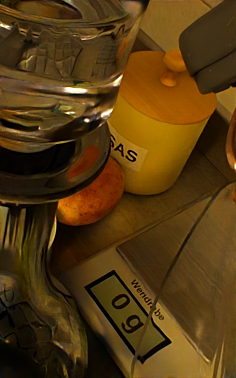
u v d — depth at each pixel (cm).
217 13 6.9
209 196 49.3
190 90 45.5
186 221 46.4
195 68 7.6
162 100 43.5
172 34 57.1
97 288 40.1
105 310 39.0
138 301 40.3
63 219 43.3
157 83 44.8
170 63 43.0
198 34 7.3
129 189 49.9
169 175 49.2
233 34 6.7
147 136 44.3
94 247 45.5
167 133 43.8
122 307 39.5
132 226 48.1
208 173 55.6
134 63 46.2
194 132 45.1
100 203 43.2
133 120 43.8
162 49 58.2
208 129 55.3
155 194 51.6
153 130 43.7
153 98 43.4
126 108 43.7
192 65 7.6
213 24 7.0
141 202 50.4
